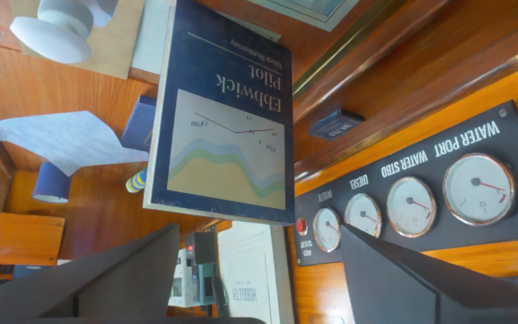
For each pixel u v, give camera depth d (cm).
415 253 9.7
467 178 24.3
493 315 6.2
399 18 41.6
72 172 90.3
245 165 37.1
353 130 34.4
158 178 30.8
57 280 7.4
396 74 53.1
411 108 28.2
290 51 47.3
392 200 30.2
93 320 5.7
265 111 41.2
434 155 26.8
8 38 45.5
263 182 37.9
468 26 43.4
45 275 7.7
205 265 69.8
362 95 58.9
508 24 43.0
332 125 66.3
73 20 22.8
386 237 30.8
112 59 49.0
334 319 37.2
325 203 39.1
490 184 22.9
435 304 7.0
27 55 48.7
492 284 7.4
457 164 24.6
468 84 24.0
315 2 39.8
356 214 34.3
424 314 7.4
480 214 23.4
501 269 22.4
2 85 55.8
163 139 32.2
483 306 6.3
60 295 6.7
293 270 45.1
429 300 7.2
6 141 76.7
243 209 35.4
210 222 73.3
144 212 107.1
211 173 34.3
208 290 68.3
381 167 31.8
